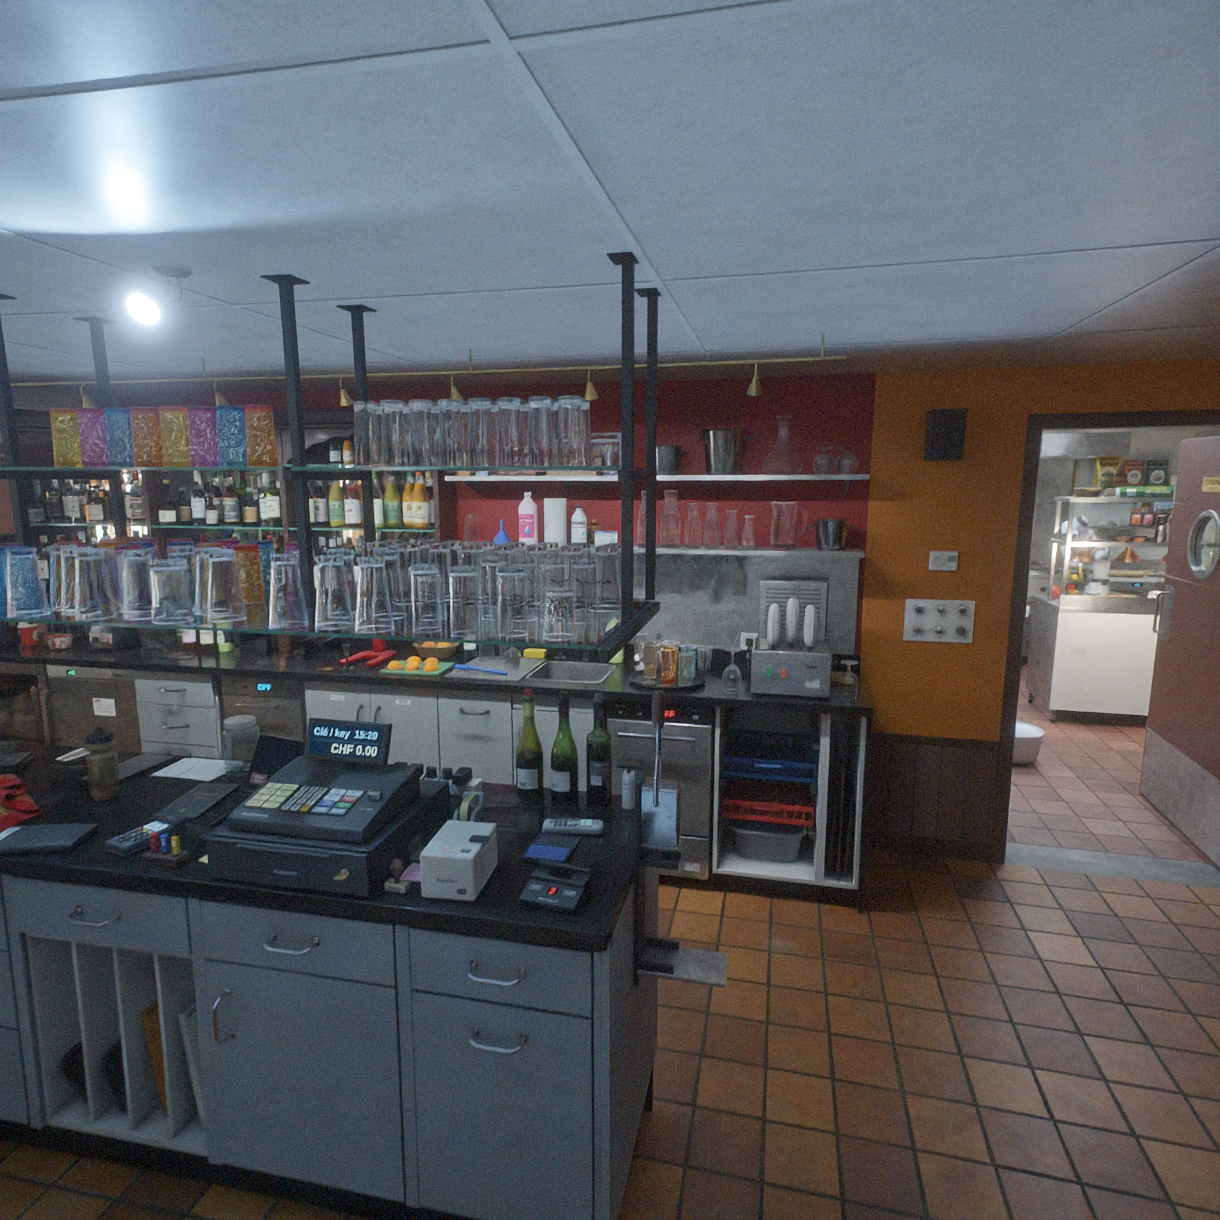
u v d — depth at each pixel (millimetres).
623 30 836
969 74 942
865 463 3566
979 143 1132
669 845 1830
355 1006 1775
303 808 1801
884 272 1815
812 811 3360
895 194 1324
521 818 2098
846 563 3634
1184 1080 2413
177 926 1857
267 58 903
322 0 795
